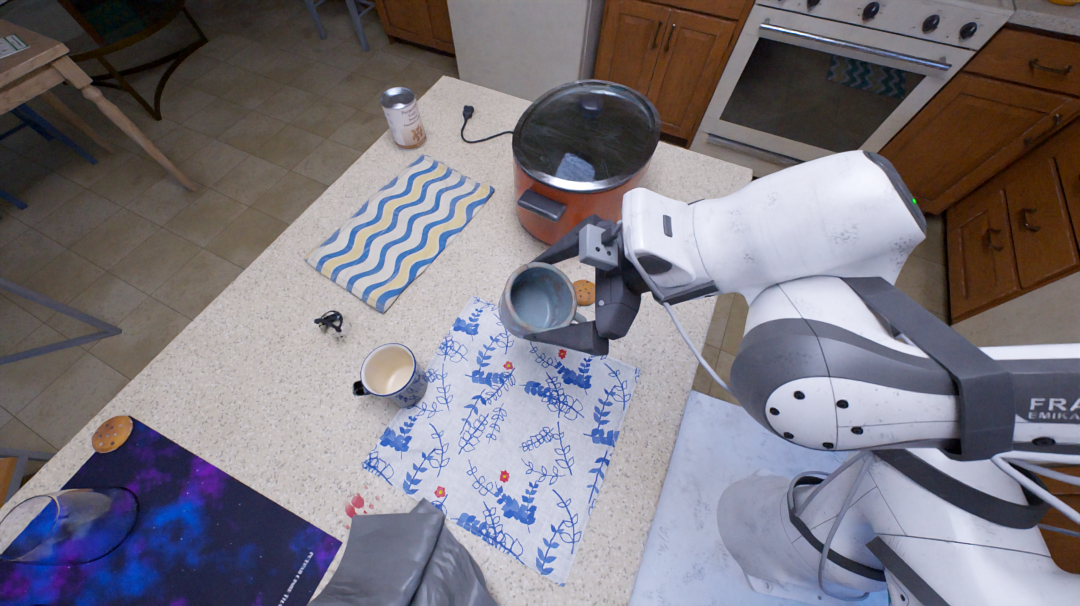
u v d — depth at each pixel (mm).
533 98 2167
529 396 616
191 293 1766
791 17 1458
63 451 579
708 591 595
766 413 263
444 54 2714
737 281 320
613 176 607
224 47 2785
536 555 511
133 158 2213
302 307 698
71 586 497
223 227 1958
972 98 1455
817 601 581
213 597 491
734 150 1980
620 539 520
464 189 835
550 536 521
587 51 1919
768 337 262
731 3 1550
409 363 622
